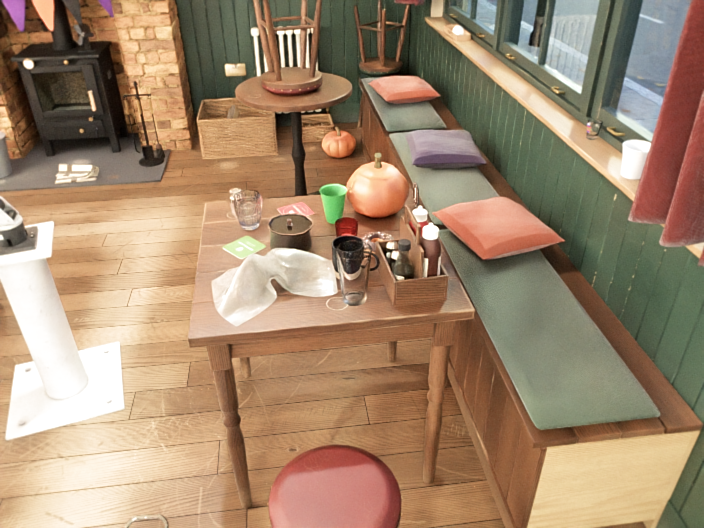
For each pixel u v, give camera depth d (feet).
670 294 5.241
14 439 6.794
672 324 5.248
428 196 8.122
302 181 10.876
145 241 10.474
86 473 6.392
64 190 12.237
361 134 14.692
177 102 13.373
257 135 13.360
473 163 8.609
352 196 5.945
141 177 12.632
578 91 7.257
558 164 7.181
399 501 4.465
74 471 6.416
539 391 5.021
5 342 8.225
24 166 13.193
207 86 14.479
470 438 6.728
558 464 4.975
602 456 4.992
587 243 6.633
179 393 7.370
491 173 9.115
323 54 14.416
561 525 5.487
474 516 5.909
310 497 4.439
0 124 13.139
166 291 9.196
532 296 6.159
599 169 6.067
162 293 9.153
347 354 7.935
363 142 13.613
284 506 4.371
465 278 6.524
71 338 7.073
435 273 4.847
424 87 11.255
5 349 8.102
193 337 4.575
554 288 6.262
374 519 4.273
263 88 9.958
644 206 4.243
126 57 12.719
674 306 5.201
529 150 8.003
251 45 14.098
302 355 7.929
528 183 8.109
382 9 14.029
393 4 13.998
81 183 12.418
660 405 5.109
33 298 6.456
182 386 7.471
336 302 4.928
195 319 4.761
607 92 6.683
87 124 13.254
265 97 9.549
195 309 4.871
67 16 12.776
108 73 13.320
